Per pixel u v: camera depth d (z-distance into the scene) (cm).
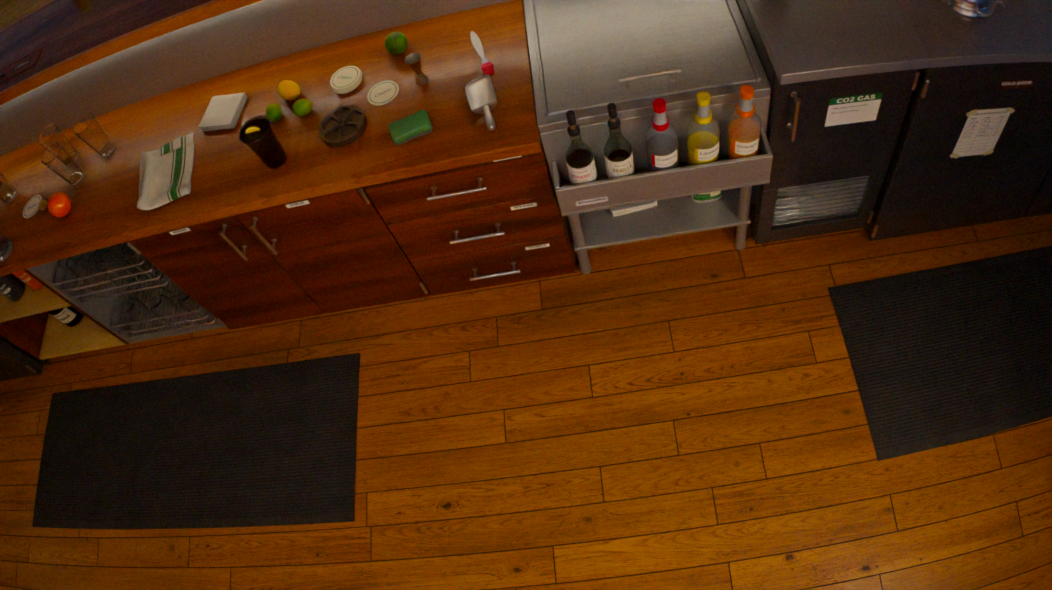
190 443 249.7
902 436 199.3
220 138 203.2
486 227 212.6
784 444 207.2
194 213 191.0
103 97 219.1
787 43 162.3
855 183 204.1
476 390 236.6
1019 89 160.1
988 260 217.4
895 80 163.7
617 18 190.5
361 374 248.4
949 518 185.0
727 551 196.7
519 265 232.7
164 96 220.9
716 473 207.9
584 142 184.8
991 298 211.1
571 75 182.7
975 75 156.8
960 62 152.4
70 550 239.5
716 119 179.1
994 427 192.8
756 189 211.7
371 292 241.6
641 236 230.1
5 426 274.4
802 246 235.6
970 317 210.3
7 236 209.9
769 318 226.6
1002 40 150.6
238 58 213.4
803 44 161.2
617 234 232.3
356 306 249.4
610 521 208.1
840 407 208.3
